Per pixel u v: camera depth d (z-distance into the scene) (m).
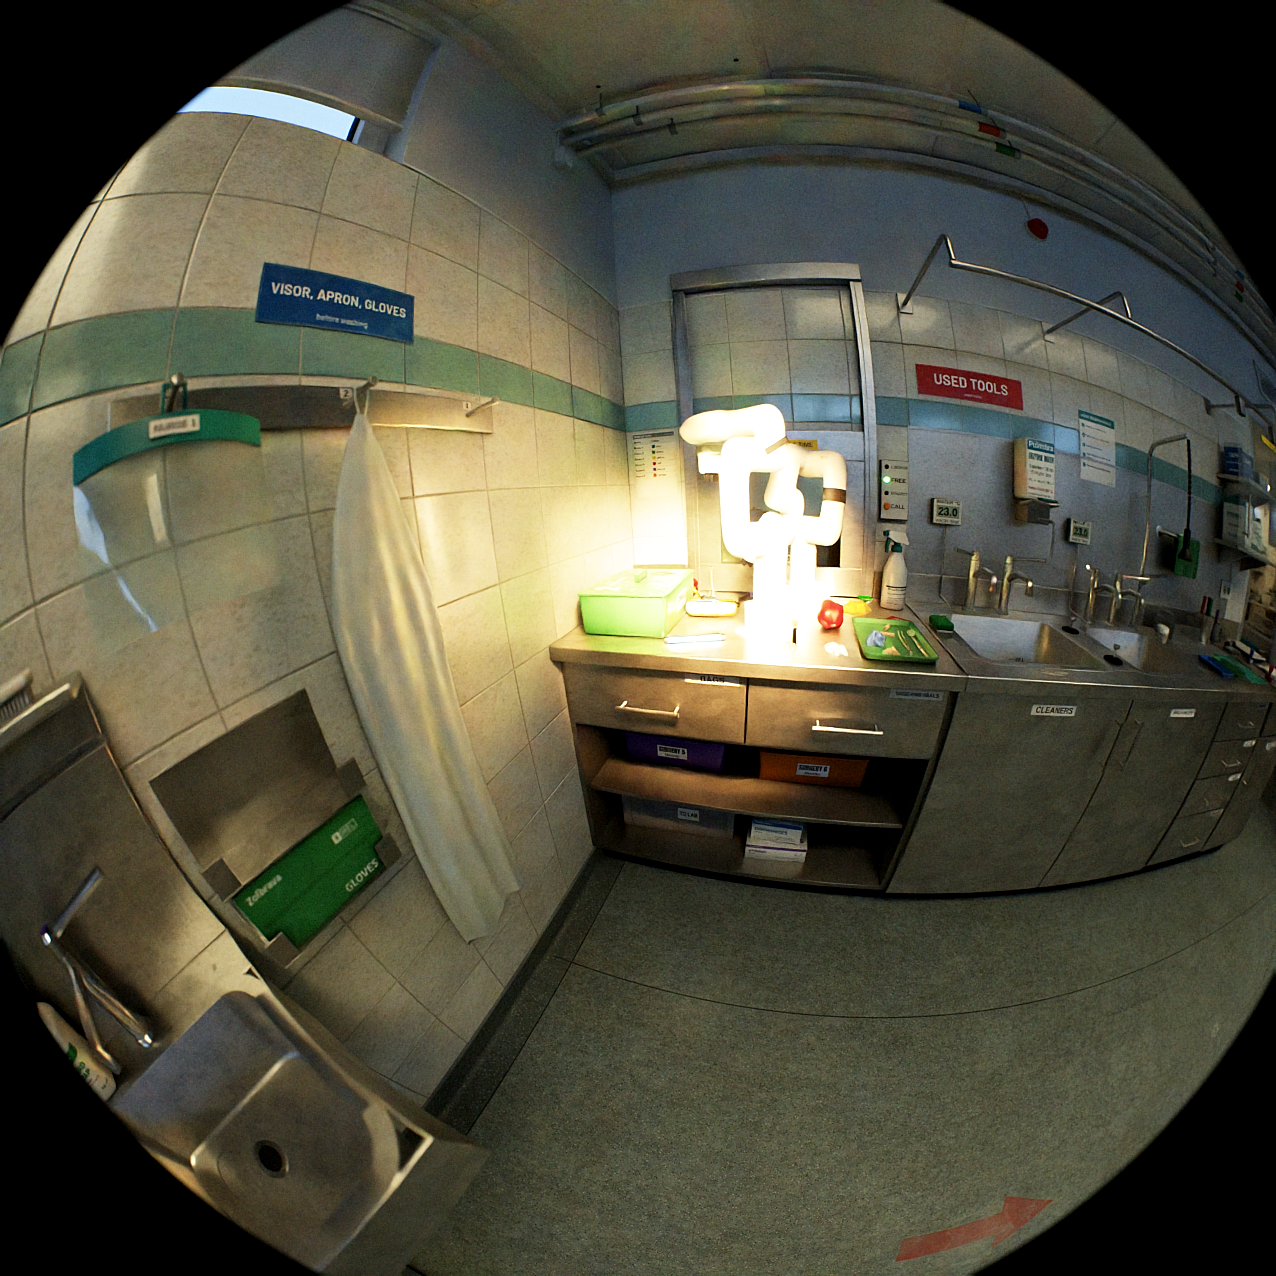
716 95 0.500
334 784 0.460
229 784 0.323
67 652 0.124
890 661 0.827
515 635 0.916
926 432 1.065
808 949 1.001
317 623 0.461
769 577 0.961
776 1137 0.470
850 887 1.076
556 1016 0.850
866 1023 0.721
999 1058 0.447
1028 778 0.755
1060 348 0.717
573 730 1.190
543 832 1.057
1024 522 1.026
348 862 0.426
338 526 0.425
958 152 0.437
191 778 0.273
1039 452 0.852
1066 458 0.872
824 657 0.875
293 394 0.347
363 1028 0.424
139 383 0.146
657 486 1.445
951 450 1.053
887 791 1.105
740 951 1.035
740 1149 0.455
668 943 1.088
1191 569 0.642
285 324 0.303
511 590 0.889
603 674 1.061
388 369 0.493
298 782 0.424
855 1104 0.503
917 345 0.959
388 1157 0.102
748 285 1.054
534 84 0.393
